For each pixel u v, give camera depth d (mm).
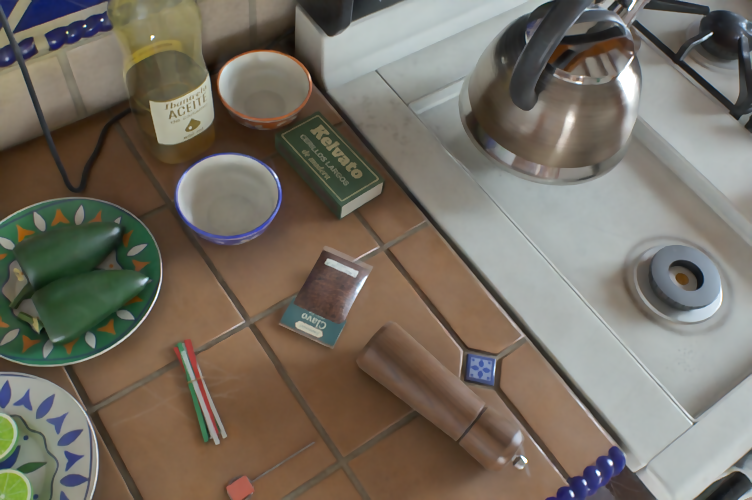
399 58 958
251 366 717
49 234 713
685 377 786
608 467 698
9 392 667
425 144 888
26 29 718
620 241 869
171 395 695
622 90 774
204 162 785
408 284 781
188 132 793
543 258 821
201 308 744
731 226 896
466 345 751
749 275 862
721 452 724
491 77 804
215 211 795
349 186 806
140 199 804
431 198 848
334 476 671
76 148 831
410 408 711
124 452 664
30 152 822
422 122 907
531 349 756
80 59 782
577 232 870
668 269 830
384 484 672
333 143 835
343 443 687
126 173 820
